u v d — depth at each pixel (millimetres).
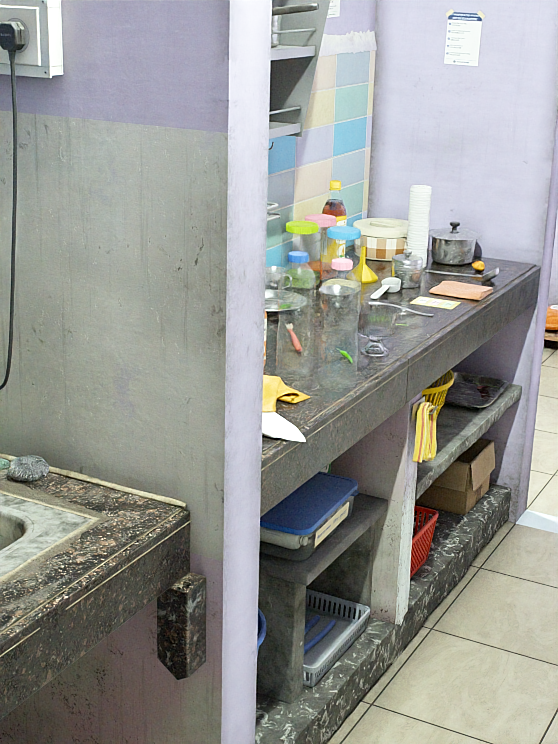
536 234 3518
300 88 2797
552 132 3412
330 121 3402
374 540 2936
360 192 3678
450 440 3227
